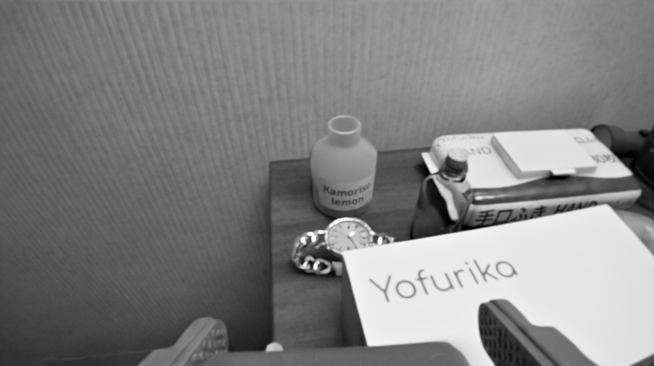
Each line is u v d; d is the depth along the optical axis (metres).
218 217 0.465
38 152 0.355
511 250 0.199
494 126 0.422
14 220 0.416
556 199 0.301
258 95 0.352
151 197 0.424
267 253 0.534
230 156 0.399
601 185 0.306
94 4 0.269
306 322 0.257
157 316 0.623
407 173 0.380
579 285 0.180
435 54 0.347
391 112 0.388
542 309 0.171
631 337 0.156
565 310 0.169
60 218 0.426
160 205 0.436
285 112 0.370
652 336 0.155
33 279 0.505
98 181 0.396
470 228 0.322
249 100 0.354
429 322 0.168
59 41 0.283
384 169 0.385
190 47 0.309
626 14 0.335
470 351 0.157
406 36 0.330
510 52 0.355
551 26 0.339
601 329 0.160
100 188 0.403
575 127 0.442
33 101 0.315
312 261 0.296
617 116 0.438
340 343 0.245
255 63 0.329
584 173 0.315
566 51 0.361
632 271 0.184
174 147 0.380
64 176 0.383
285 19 0.305
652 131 0.317
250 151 0.398
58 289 0.531
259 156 0.405
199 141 0.379
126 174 0.395
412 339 0.162
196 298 0.596
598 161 0.330
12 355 0.688
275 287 0.278
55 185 0.389
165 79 0.326
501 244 0.202
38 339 0.642
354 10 0.307
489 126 0.421
